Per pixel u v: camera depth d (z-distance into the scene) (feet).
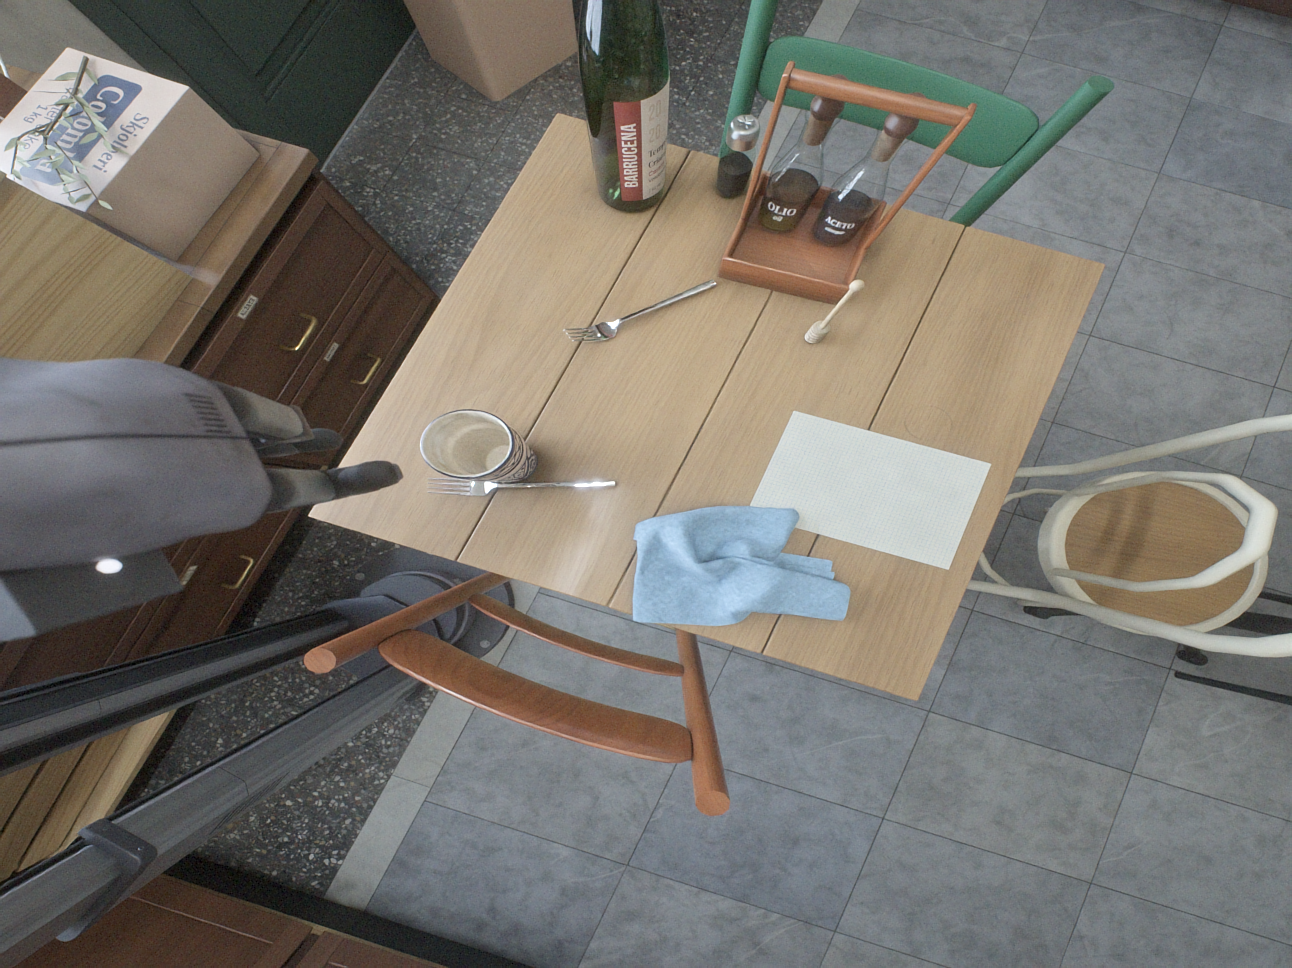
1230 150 4.478
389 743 3.756
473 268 1.607
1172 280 4.308
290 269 2.659
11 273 1.773
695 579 1.472
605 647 1.851
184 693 2.232
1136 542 2.487
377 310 3.411
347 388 3.511
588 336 1.541
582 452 1.532
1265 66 4.596
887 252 1.628
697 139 4.441
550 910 3.618
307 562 3.925
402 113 4.445
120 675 1.995
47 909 1.230
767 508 1.483
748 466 1.531
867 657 1.461
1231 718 3.840
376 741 3.757
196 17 3.135
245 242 2.349
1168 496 2.528
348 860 3.649
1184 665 3.887
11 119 2.002
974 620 3.917
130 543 0.351
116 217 2.049
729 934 3.610
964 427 1.554
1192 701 3.853
